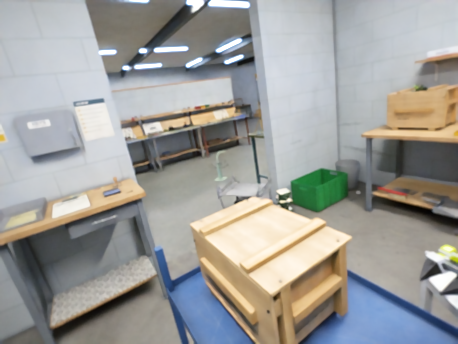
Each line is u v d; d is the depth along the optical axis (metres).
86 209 1.571
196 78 12.793
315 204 2.892
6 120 1.650
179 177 5.221
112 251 2.158
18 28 1.610
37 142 1.689
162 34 5.987
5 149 1.670
